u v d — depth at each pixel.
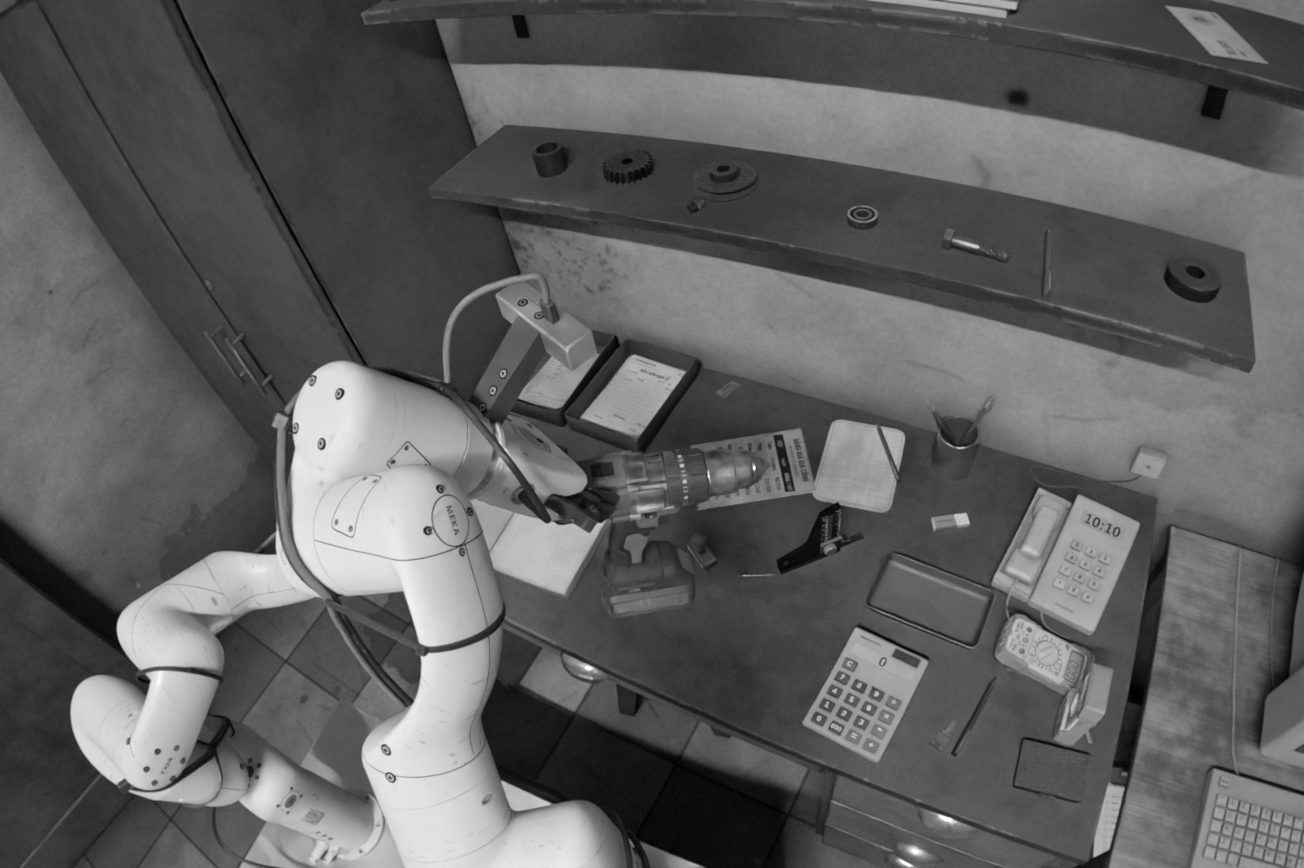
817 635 1.122
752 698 1.074
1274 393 0.897
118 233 1.433
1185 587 1.044
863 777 0.969
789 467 1.333
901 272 0.856
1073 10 0.597
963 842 1.031
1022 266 0.824
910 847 1.175
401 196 1.240
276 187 1.014
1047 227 0.866
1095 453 1.172
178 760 0.688
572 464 0.628
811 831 1.583
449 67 1.234
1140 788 0.870
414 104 1.195
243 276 1.238
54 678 1.536
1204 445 1.032
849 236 0.906
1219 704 0.913
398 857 1.107
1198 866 0.769
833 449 1.344
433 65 1.201
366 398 0.442
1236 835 0.770
